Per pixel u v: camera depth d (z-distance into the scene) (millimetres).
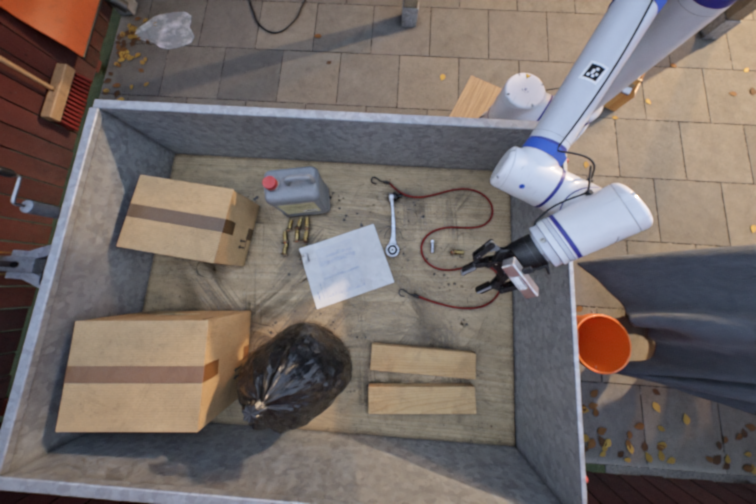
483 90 1347
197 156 1148
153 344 769
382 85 1757
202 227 887
